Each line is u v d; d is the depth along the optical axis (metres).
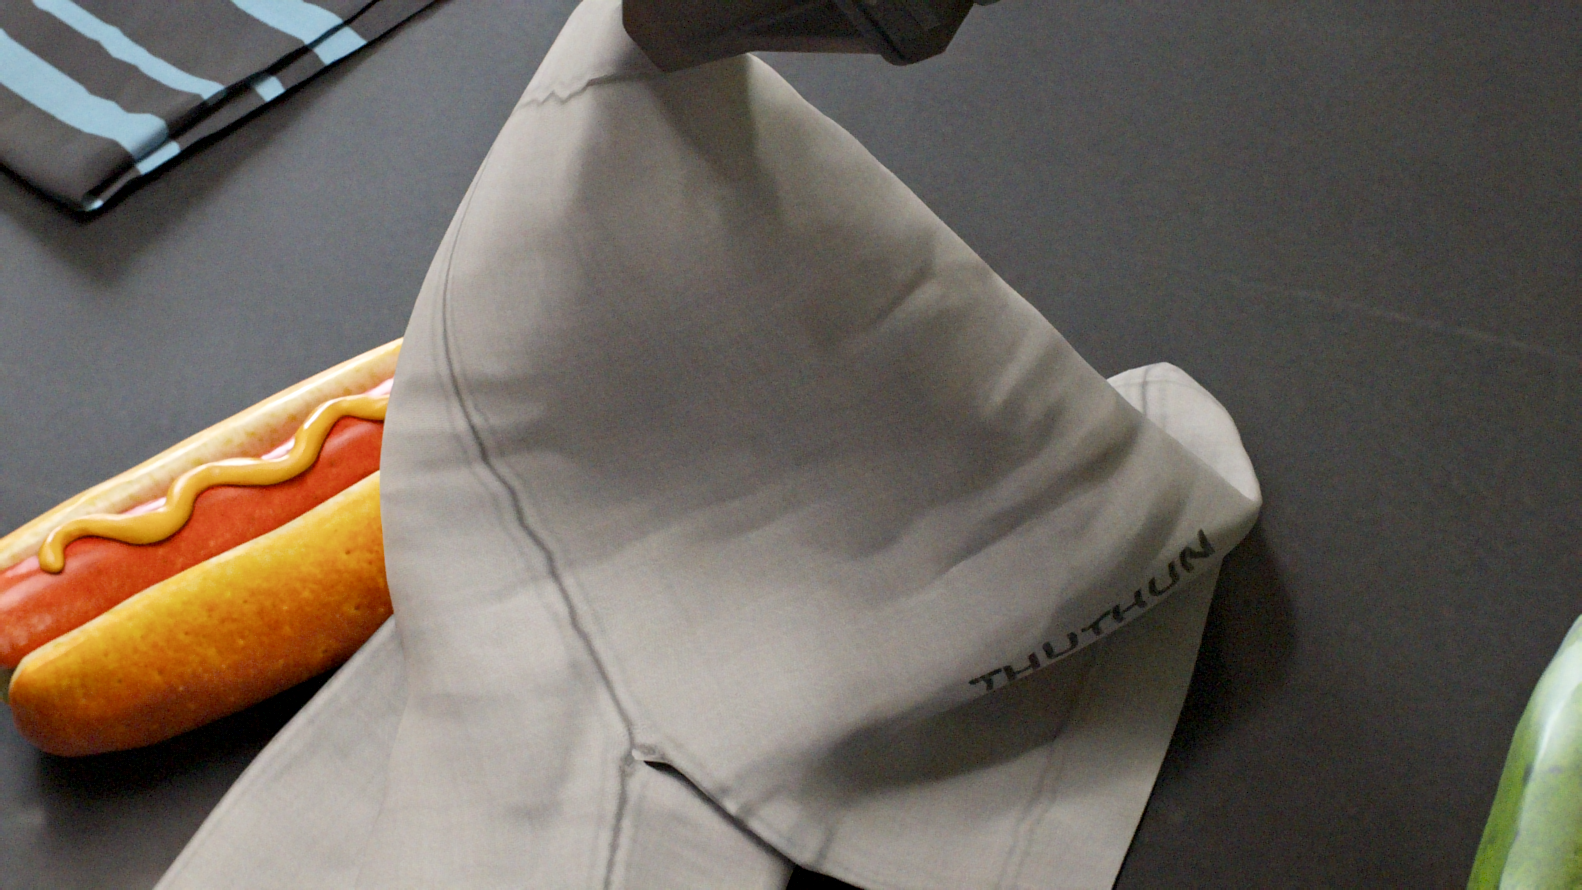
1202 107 0.886
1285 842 0.744
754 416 0.711
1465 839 0.744
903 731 0.746
